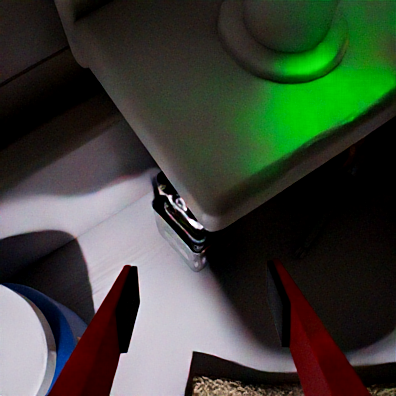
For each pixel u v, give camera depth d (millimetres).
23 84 193
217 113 145
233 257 294
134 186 281
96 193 259
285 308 124
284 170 141
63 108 224
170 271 290
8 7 155
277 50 146
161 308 283
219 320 281
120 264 291
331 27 151
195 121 144
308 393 102
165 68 150
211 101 146
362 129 151
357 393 82
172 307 283
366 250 296
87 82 218
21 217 230
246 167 139
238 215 147
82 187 243
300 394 256
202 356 274
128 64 150
